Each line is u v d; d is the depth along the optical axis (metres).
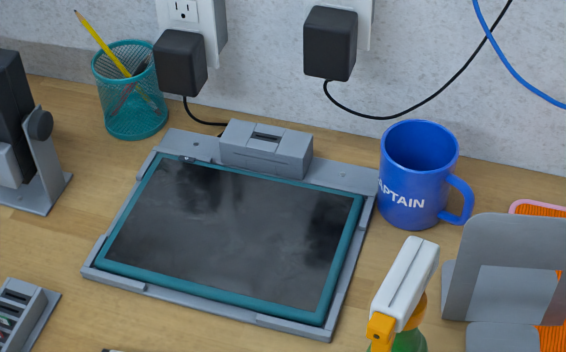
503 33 0.761
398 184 0.767
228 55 0.897
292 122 0.939
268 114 0.947
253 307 0.732
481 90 0.823
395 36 0.807
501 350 0.701
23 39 0.979
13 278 0.736
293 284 0.746
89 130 0.934
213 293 0.740
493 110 0.837
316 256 0.770
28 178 0.804
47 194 0.828
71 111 0.960
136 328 0.731
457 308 0.713
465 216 0.768
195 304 0.744
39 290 0.726
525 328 0.718
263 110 0.945
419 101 0.861
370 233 0.814
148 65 0.927
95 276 0.762
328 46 0.729
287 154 0.840
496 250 0.643
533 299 0.742
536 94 0.746
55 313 0.742
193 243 0.783
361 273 0.777
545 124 0.828
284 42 0.858
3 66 0.717
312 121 0.934
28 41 0.979
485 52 0.785
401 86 0.854
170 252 0.775
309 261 0.766
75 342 0.718
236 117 0.947
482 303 0.741
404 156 0.833
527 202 0.837
